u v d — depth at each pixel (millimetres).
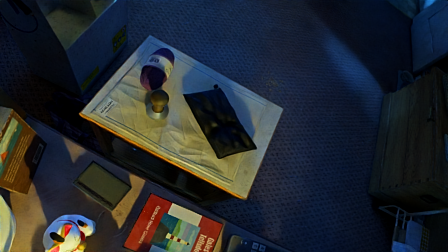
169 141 664
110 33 1271
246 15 1962
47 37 938
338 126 1808
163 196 610
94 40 1155
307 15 2189
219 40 1786
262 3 2073
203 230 594
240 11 1960
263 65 1817
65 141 590
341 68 2054
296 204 1488
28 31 891
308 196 1530
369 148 1820
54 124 1264
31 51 1096
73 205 545
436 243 1458
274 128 775
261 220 1392
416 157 1451
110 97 662
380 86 2124
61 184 554
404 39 2566
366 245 1519
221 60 1725
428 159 1360
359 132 1848
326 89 1911
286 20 2078
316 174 1605
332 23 2256
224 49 1768
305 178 1571
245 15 1959
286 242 1385
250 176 694
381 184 1605
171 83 730
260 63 1816
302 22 2130
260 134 753
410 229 1336
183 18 1768
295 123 1706
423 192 1401
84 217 520
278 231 1396
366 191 1670
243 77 1725
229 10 1929
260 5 2056
